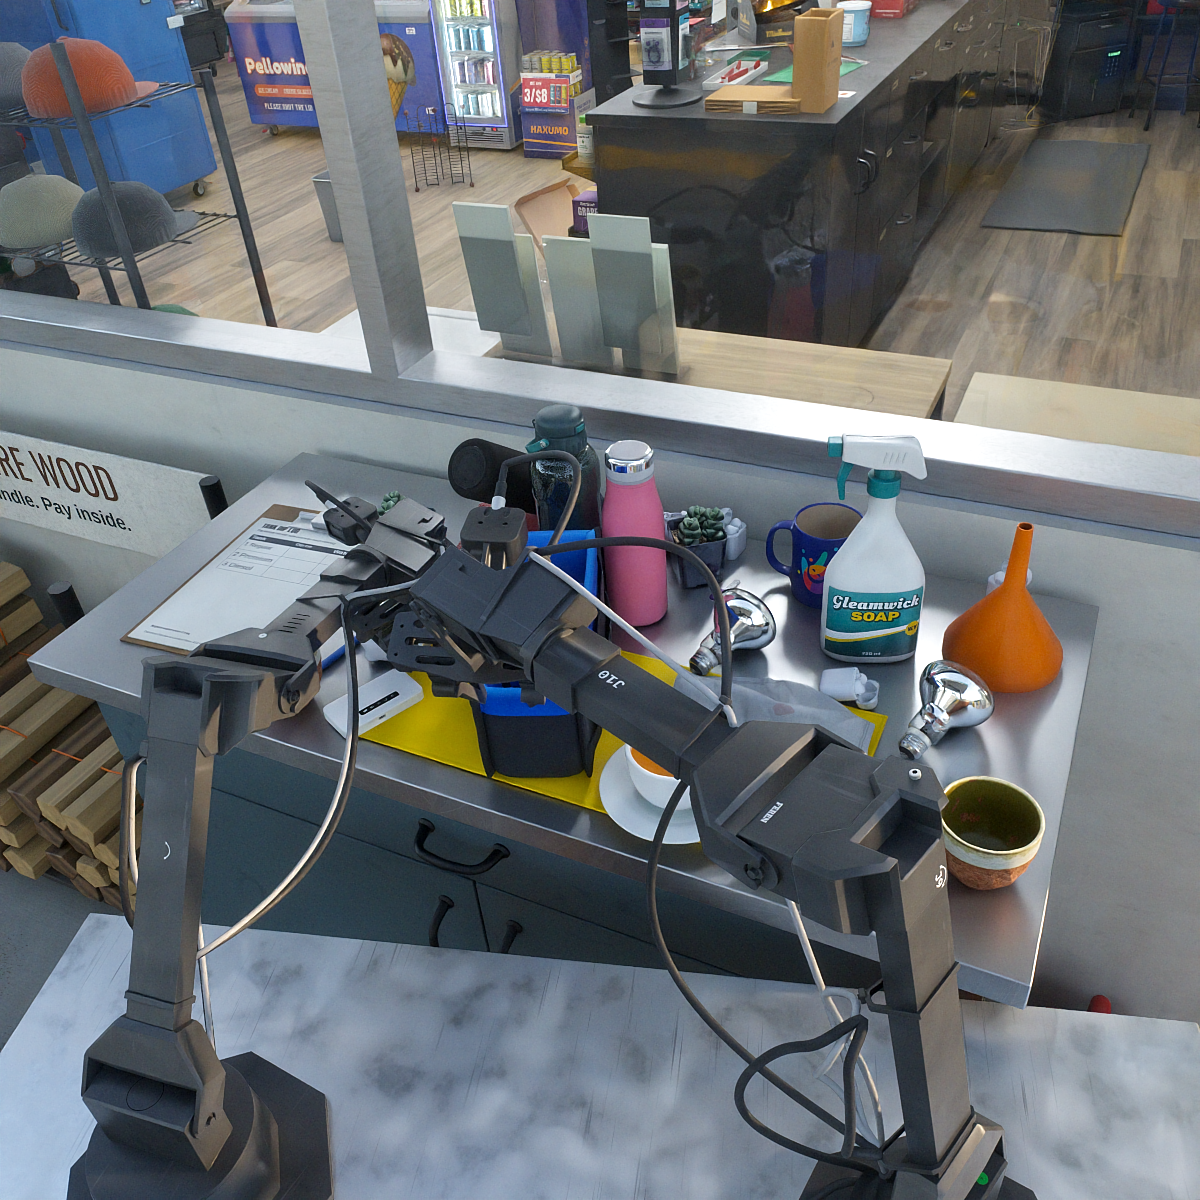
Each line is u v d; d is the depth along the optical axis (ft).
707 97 10.330
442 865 3.788
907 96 12.231
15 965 6.797
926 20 13.254
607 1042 3.076
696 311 11.400
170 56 19.064
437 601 2.384
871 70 11.275
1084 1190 2.672
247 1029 3.189
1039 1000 5.668
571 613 2.312
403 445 5.360
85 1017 3.259
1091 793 4.755
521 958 3.318
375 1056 3.091
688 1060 3.016
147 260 17.759
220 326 5.905
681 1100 2.925
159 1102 2.535
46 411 6.489
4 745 6.391
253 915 2.927
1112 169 17.987
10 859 6.728
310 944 3.413
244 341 5.711
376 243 4.868
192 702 2.465
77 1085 3.083
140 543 6.209
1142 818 4.714
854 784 1.920
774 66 11.758
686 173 10.594
